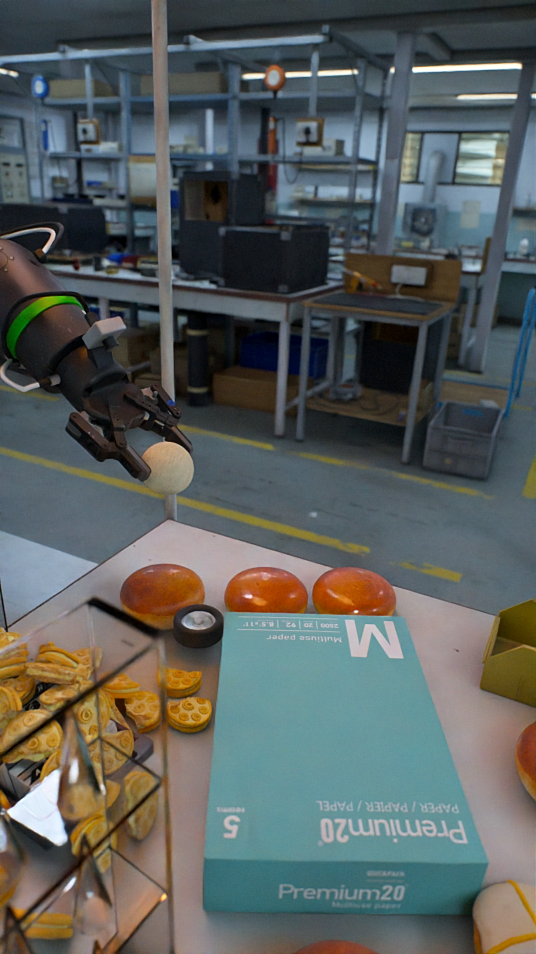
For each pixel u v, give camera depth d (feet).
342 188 26.162
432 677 2.424
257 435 12.065
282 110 26.173
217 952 1.508
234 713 1.939
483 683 2.354
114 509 9.004
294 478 10.277
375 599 2.607
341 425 12.817
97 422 2.389
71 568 3.801
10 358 2.474
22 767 1.744
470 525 9.020
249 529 8.632
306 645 2.251
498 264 16.160
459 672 2.456
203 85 13.180
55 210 13.239
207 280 12.448
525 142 22.716
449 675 2.438
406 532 8.746
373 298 11.566
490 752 2.100
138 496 9.422
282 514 9.085
